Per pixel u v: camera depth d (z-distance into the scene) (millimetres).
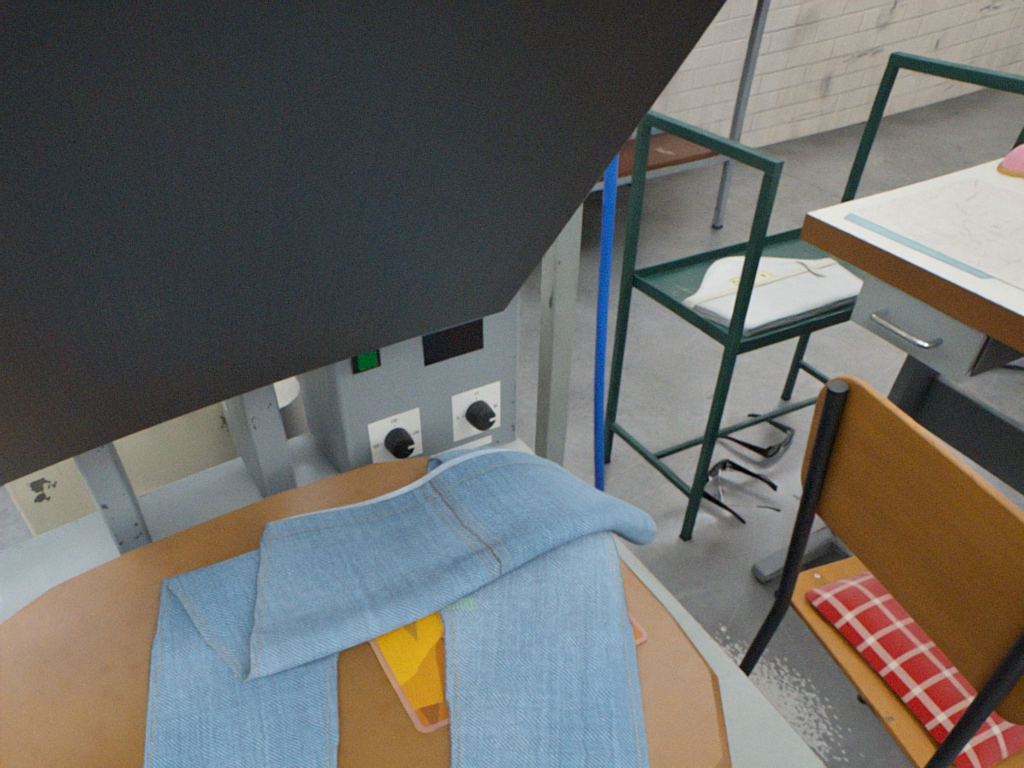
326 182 295
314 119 252
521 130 306
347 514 571
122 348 368
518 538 516
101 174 238
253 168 268
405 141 286
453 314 503
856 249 1019
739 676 605
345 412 617
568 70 274
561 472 603
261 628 499
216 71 213
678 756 430
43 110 201
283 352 459
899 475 710
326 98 243
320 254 354
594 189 2387
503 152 319
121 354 374
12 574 688
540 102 289
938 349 971
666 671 465
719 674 609
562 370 880
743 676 605
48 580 677
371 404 620
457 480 573
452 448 691
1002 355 955
